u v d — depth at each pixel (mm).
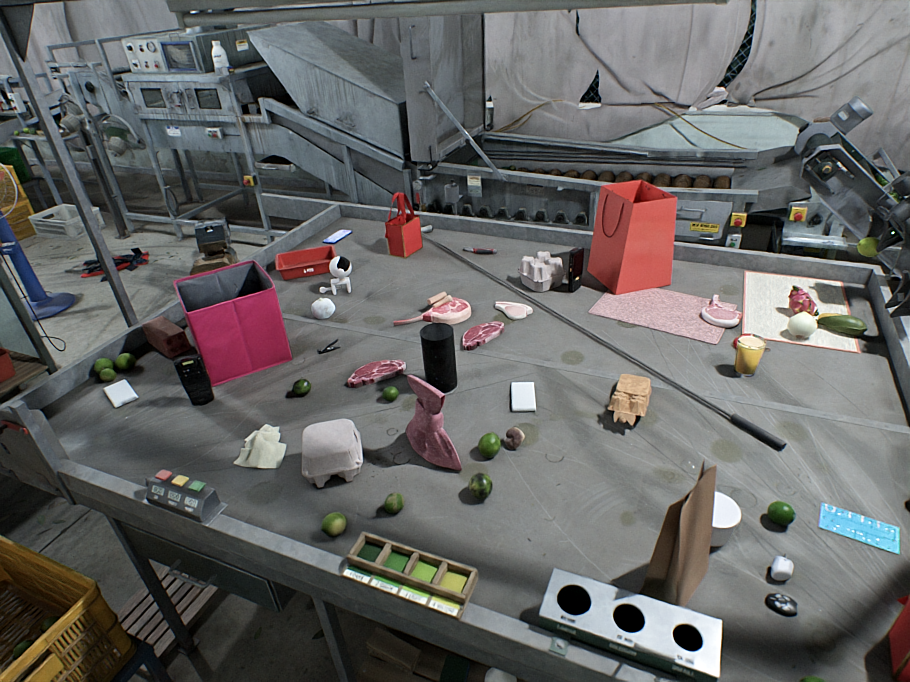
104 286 4288
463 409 1708
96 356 1986
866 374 1728
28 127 5061
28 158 7728
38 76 5068
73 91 4667
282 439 1646
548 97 4619
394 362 1905
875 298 2051
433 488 1453
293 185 6117
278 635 1899
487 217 3703
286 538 1264
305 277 2544
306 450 1441
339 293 2393
